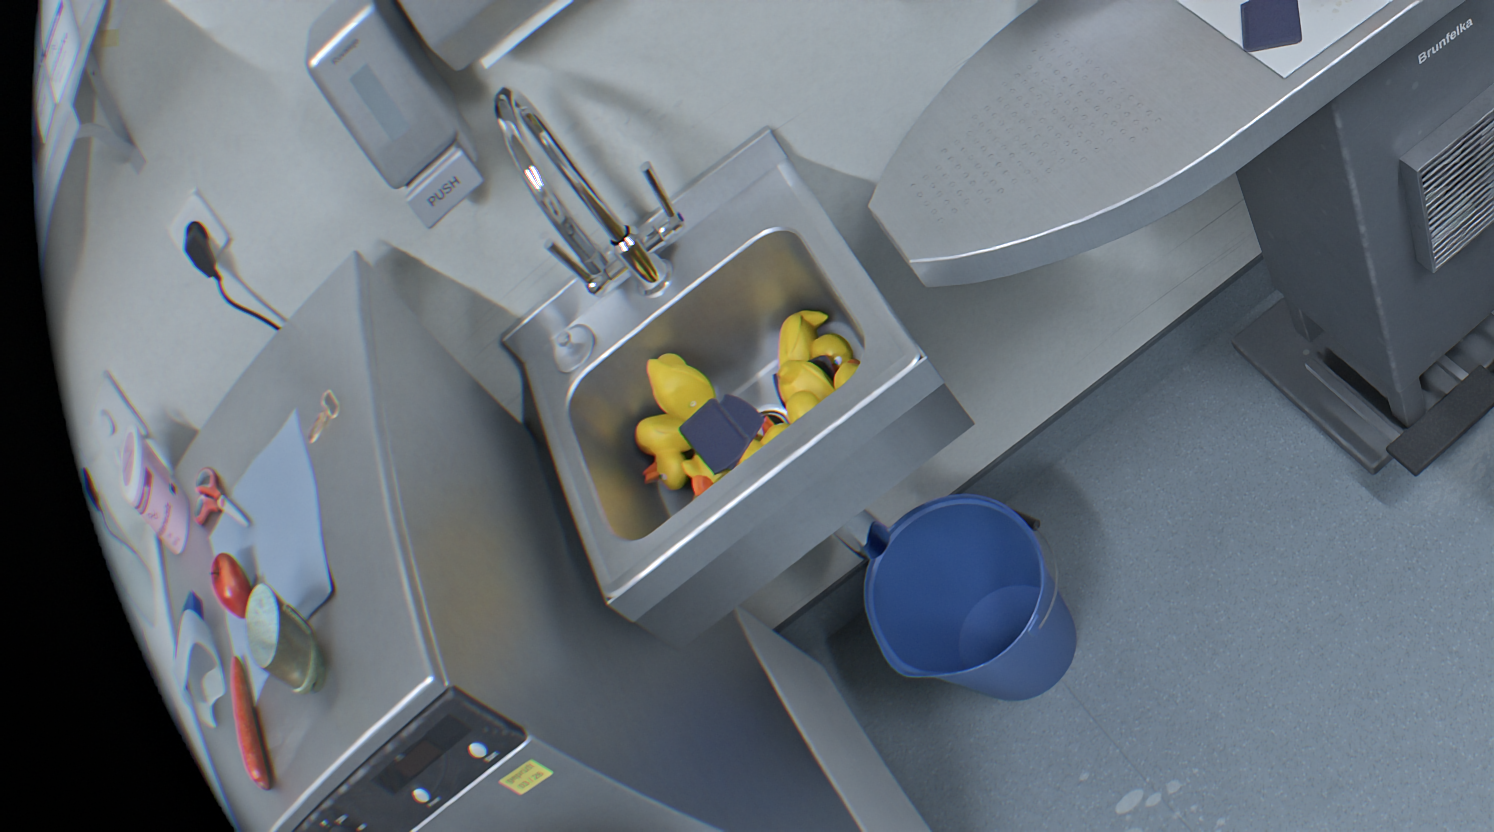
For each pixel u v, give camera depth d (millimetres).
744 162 1279
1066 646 1677
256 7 746
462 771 608
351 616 600
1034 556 1696
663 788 829
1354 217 1494
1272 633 1716
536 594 873
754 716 1226
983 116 1213
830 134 1369
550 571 946
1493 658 1642
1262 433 1962
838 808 1234
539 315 1147
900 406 1103
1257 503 1874
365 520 666
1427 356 1792
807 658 1664
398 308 941
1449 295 1743
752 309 1270
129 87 606
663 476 1176
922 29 1395
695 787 898
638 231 1171
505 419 1094
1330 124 1379
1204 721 1627
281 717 514
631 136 1170
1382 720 1598
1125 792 1557
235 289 806
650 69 1154
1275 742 1593
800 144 1344
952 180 1157
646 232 1179
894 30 1367
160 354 707
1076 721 1643
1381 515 1831
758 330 1287
